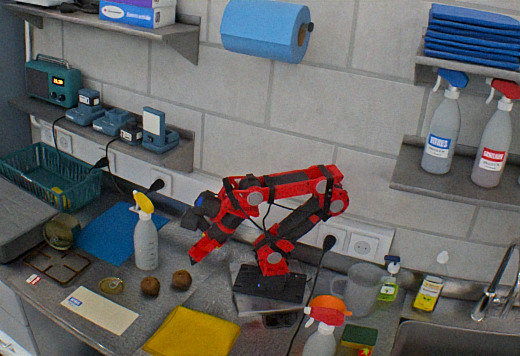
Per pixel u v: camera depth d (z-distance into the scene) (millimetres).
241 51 1138
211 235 1104
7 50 1679
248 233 1402
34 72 1575
